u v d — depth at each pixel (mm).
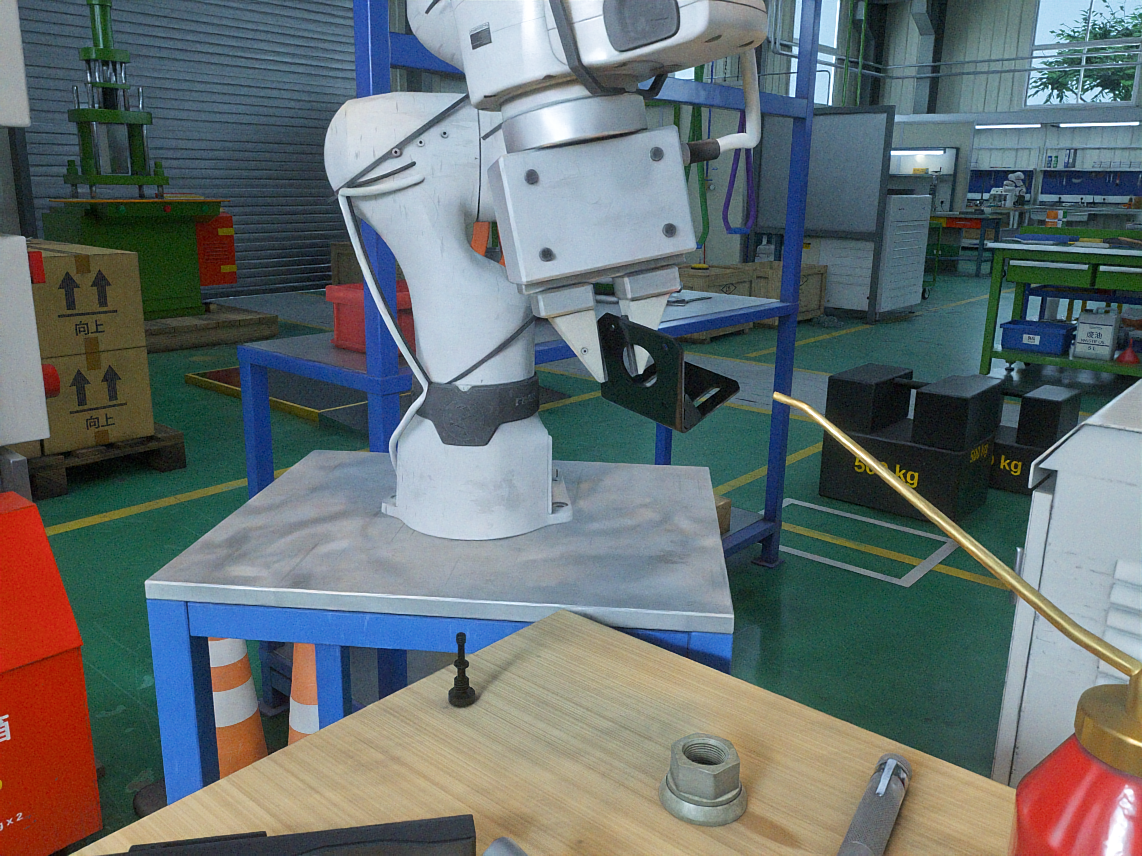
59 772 1496
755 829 461
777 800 482
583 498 961
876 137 7583
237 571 770
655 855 442
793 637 2403
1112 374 5889
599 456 3951
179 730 781
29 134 7339
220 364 5725
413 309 843
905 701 2114
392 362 1585
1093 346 5274
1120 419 875
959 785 497
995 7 16781
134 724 1975
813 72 2509
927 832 461
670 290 432
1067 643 917
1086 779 363
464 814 468
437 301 811
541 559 805
